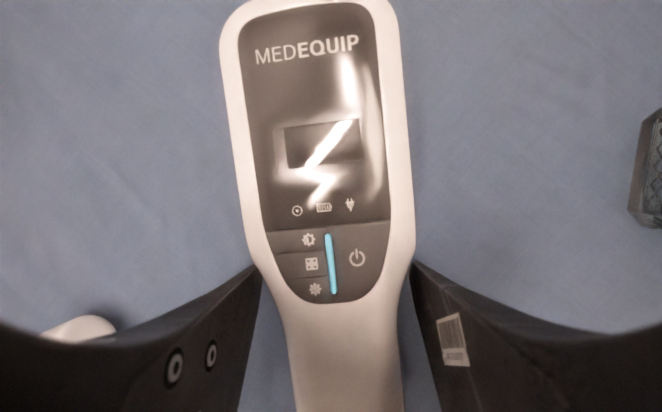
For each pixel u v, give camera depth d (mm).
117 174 188
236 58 120
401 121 120
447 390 110
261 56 119
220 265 189
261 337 192
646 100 161
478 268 177
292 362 131
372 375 126
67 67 183
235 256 188
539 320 79
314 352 126
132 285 195
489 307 90
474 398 89
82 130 187
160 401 69
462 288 106
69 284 198
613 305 173
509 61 164
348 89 117
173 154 184
